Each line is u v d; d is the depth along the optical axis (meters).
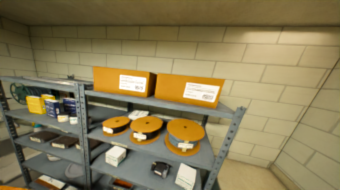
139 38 0.824
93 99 1.099
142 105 0.974
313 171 0.583
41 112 0.736
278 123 0.743
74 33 0.952
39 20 0.900
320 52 0.600
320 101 0.626
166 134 0.649
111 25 0.841
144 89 0.466
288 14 0.514
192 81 0.416
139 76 0.456
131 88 0.474
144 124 0.587
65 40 0.996
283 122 0.734
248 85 0.728
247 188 0.644
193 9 0.554
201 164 0.441
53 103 0.666
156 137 0.603
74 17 0.781
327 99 0.597
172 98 0.462
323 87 0.627
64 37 0.990
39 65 1.159
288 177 0.692
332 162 0.523
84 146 0.590
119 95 0.462
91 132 0.583
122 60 0.907
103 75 0.479
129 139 0.558
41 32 1.038
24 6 0.710
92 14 0.713
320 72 0.623
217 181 0.687
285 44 0.629
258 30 0.641
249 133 0.808
